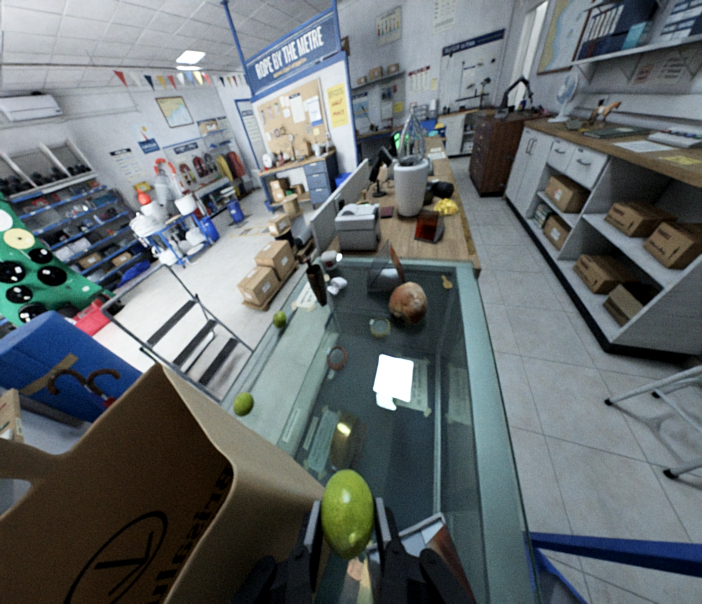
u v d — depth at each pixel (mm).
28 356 773
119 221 4359
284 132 3906
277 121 3883
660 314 843
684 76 977
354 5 4042
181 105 5364
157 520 153
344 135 3629
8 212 2225
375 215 687
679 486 678
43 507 96
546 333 1265
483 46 3705
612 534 654
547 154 1693
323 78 3179
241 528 84
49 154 3172
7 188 2899
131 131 4406
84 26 2364
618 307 1073
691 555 246
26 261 2396
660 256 871
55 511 100
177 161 5435
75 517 108
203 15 3086
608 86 1465
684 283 738
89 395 878
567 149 1439
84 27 2377
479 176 2903
